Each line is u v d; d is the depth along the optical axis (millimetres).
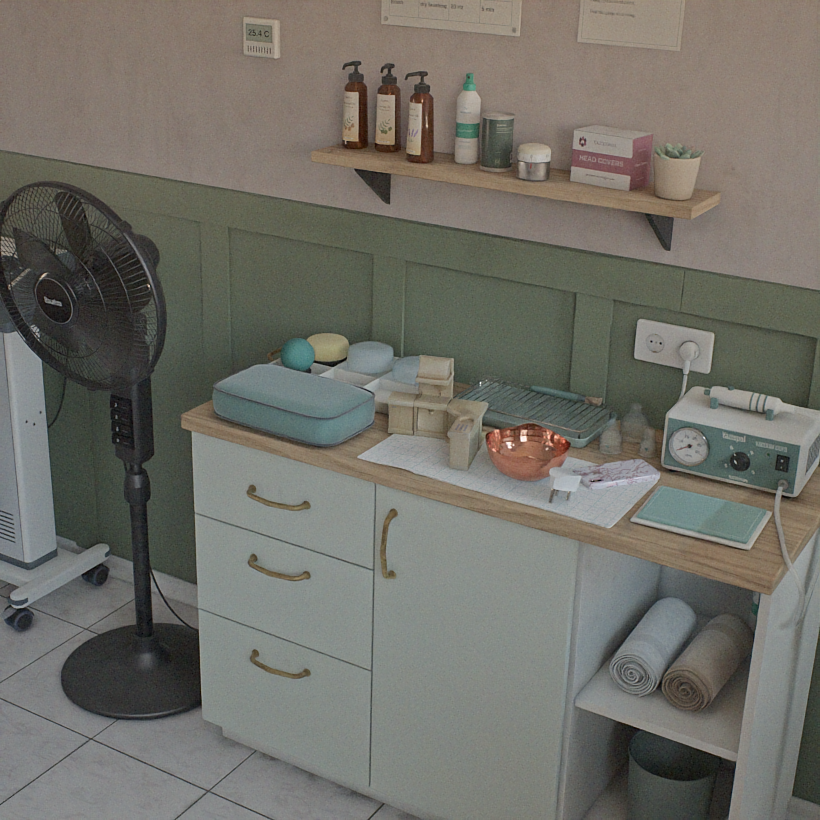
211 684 2820
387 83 2626
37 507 3395
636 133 2408
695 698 2324
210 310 3134
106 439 3475
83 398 3458
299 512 2535
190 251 3122
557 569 2266
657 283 2523
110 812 2705
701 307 2492
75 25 3090
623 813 2593
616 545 2166
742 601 2595
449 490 2309
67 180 3244
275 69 2837
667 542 2144
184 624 3382
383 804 2752
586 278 2597
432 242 2755
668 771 2556
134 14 2990
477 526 2326
